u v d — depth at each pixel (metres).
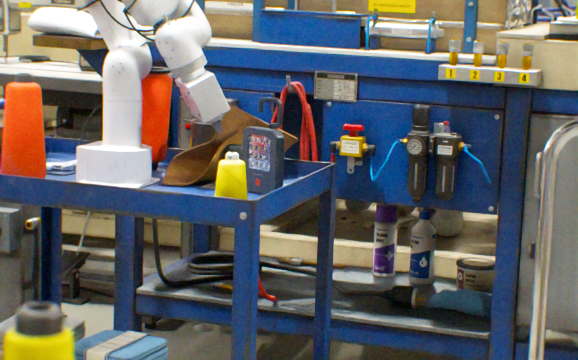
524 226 3.065
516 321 3.106
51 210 3.088
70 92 4.111
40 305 0.968
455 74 3.015
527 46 2.962
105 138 2.678
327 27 3.210
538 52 3.010
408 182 3.098
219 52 3.273
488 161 3.088
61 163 2.854
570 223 3.028
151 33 3.527
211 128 2.794
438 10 3.195
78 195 2.486
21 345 0.939
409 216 5.202
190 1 2.664
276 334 4.000
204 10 3.394
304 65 3.203
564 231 3.035
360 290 3.411
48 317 0.945
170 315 3.444
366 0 3.251
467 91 3.084
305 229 4.878
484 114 3.074
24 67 4.161
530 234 3.063
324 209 2.859
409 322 3.238
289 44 3.249
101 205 2.473
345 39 3.199
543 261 2.063
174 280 3.561
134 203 2.450
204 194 2.624
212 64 3.284
